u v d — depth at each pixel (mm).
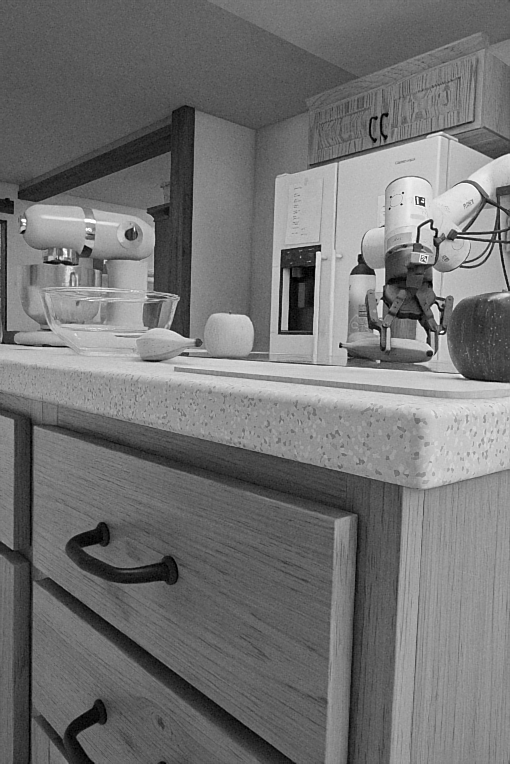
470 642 367
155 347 672
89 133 4446
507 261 2694
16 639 677
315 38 2960
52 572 589
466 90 2431
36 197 5949
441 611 342
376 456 284
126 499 479
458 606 354
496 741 402
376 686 324
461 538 351
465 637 363
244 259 4287
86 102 3860
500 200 1328
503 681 402
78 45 3109
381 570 320
